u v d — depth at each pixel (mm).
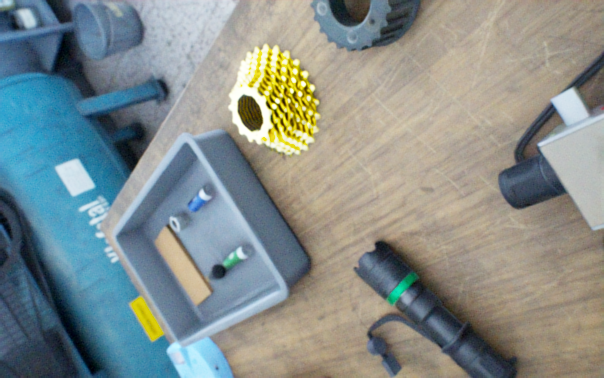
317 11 349
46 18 2300
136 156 2618
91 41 2152
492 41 308
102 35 1975
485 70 318
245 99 447
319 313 536
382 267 403
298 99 421
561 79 290
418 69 348
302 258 501
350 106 400
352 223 450
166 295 716
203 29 1870
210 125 540
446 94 341
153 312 858
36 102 1827
